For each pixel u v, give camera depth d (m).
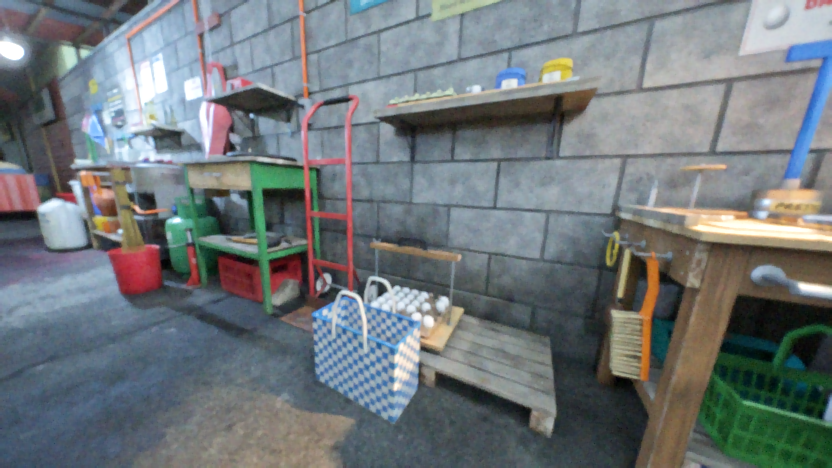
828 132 0.624
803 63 0.625
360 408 0.753
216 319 1.224
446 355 0.871
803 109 0.636
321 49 1.319
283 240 1.499
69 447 0.620
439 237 1.176
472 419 0.727
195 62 1.894
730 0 0.665
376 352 0.693
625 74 0.782
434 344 0.859
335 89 1.322
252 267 1.375
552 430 0.700
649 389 0.636
